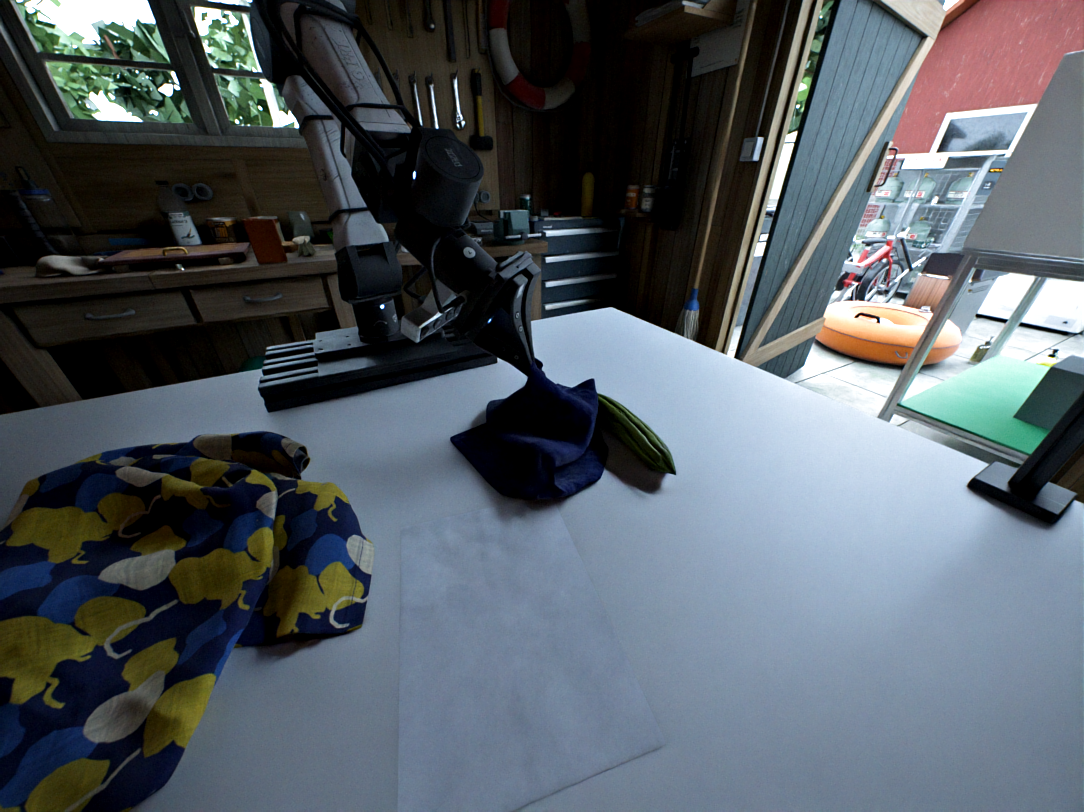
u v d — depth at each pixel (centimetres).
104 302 119.0
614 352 70.7
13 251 128.7
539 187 226.4
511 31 186.2
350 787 20.3
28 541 28.8
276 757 21.4
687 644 26.5
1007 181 131.0
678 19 133.9
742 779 20.5
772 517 36.3
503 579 30.7
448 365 62.5
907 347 247.9
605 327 82.5
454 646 26.4
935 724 22.5
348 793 20.1
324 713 23.2
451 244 38.3
